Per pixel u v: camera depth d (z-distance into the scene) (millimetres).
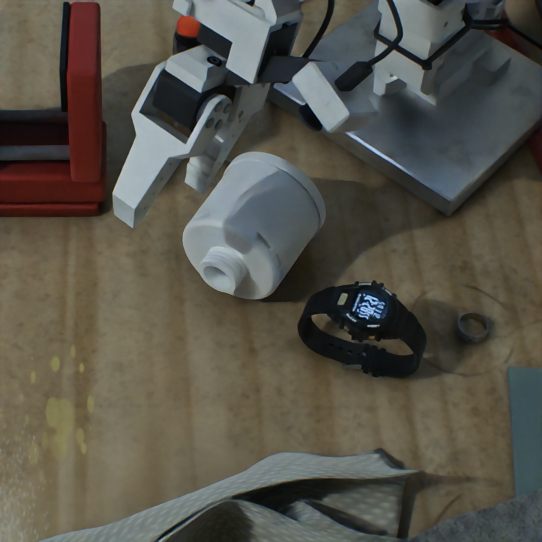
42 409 766
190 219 872
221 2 651
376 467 729
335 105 632
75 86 764
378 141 906
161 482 740
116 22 1001
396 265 858
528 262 867
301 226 805
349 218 882
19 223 860
